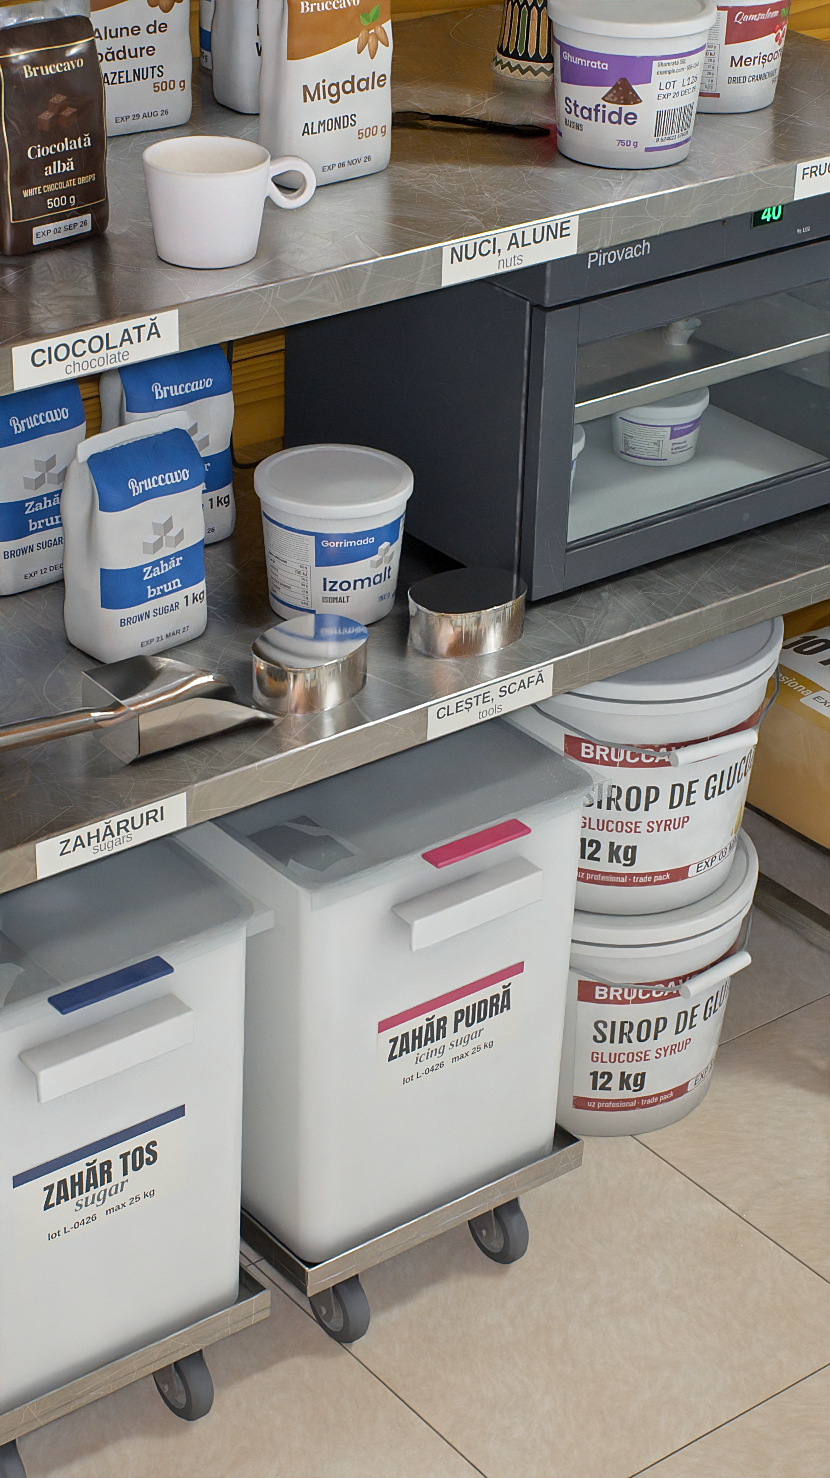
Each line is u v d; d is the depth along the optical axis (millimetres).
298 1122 2364
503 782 2492
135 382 2346
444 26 2540
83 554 2214
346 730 2159
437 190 2121
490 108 2316
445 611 2251
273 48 2073
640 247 2244
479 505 2351
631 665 2335
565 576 2346
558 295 2209
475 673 2248
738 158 2213
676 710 2536
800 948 3110
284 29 2057
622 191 2131
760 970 3069
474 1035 2430
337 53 2078
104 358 1870
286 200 1972
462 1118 2469
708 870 2680
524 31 2381
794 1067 2911
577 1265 2623
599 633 2316
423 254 2009
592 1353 2517
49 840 2012
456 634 2257
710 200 2170
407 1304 2568
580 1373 2493
